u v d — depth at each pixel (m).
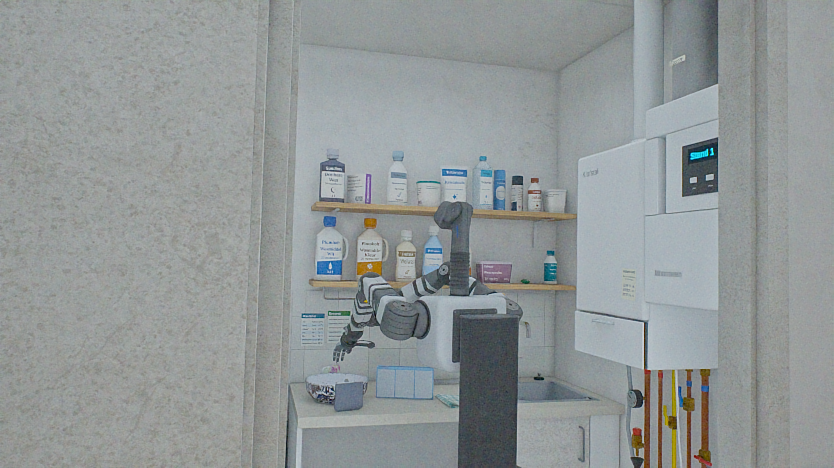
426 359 1.868
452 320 1.827
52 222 0.700
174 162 0.746
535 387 2.877
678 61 1.732
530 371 3.041
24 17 0.698
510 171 3.067
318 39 2.772
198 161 0.756
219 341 0.756
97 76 0.721
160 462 0.728
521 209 2.967
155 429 0.728
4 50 0.691
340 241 2.676
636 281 1.892
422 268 2.809
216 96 0.766
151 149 0.738
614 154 2.036
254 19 0.785
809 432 1.080
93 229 0.714
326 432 2.784
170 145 0.746
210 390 0.750
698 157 1.594
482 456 1.731
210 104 0.763
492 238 3.028
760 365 1.069
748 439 1.074
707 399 1.950
